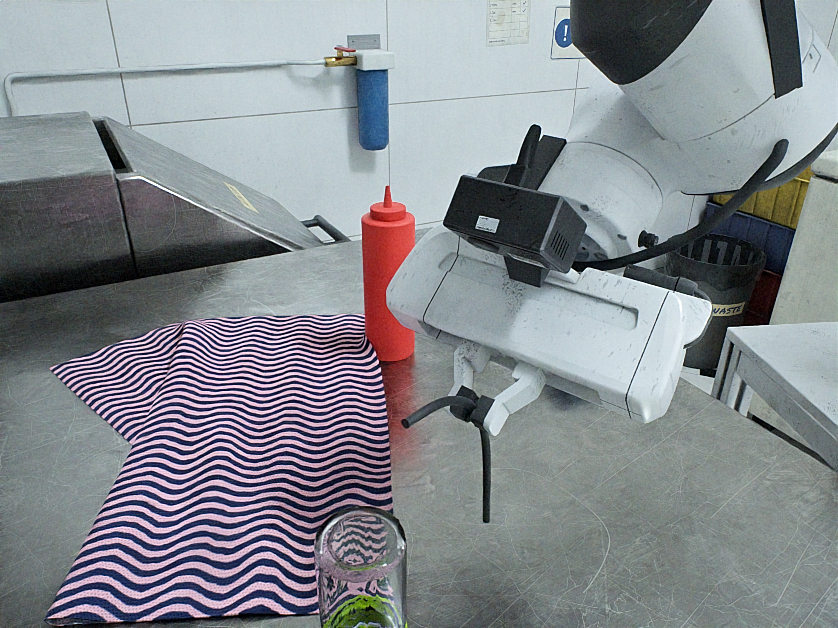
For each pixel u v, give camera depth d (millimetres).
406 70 1722
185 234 973
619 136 423
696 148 384
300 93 1615
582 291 401
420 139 1825
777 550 477
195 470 544
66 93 1381
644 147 416
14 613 427
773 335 911
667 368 357
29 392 656
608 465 561
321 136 1685
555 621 423
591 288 399
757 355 867
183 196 953
